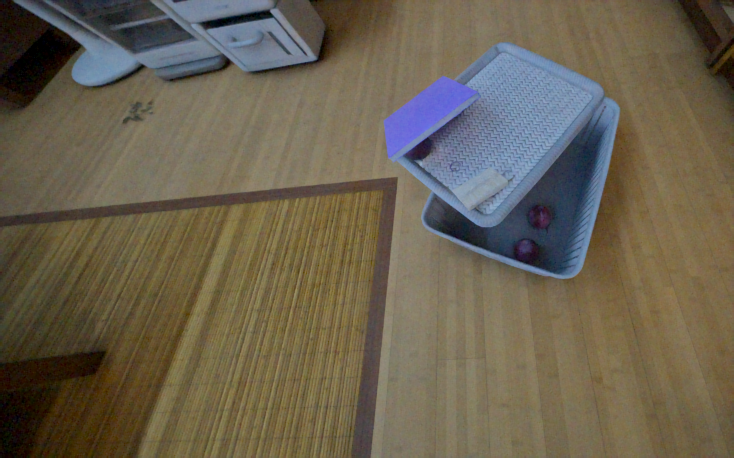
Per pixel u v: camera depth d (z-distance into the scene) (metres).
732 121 0.578
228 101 0.782
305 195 0.615
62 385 0.496
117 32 0.756
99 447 0.448
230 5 0.637
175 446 0.437
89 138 0.779
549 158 0.404
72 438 0.458
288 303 0.515
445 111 0.361
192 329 0.513
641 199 0.526
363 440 0.413
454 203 0.391
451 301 0.485
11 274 0.610
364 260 0.536
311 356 0.472
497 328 0.458
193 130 0.746
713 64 0.637
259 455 0.420
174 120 0.772
